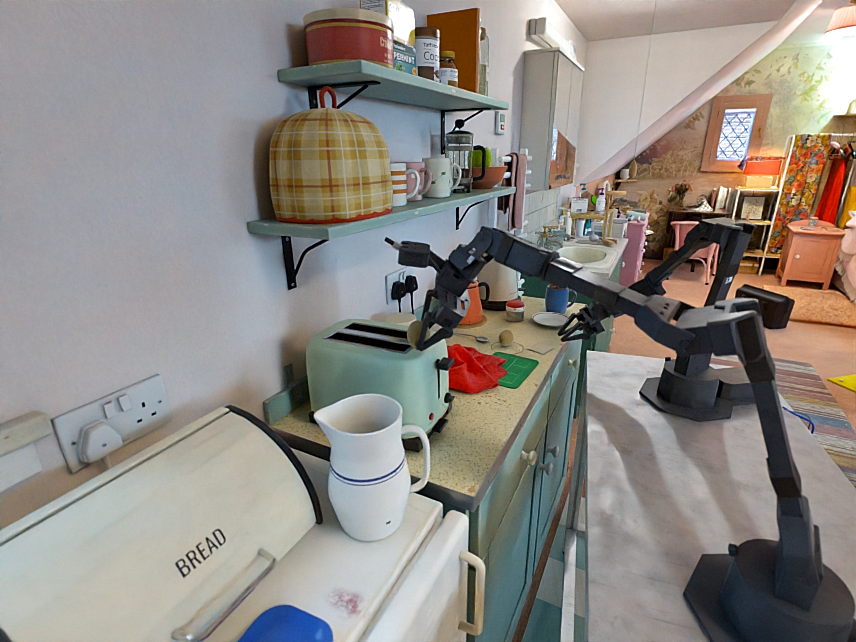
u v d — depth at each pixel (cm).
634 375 125.3
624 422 103.6
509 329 145.1
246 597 53.7
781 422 50.5
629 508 78.6
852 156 471.6
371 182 83.8
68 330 60.3
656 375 125.2
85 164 59.1
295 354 100.6
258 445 66.6
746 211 540.5
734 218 554.3
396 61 99.5
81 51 56.9
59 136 56.2
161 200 68.8
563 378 142.8
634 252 446.4
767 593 54.4
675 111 362.3
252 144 82.0
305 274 99.6
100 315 63.5
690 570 66.8
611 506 79.0
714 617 59.1
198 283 76.5
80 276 60.6
